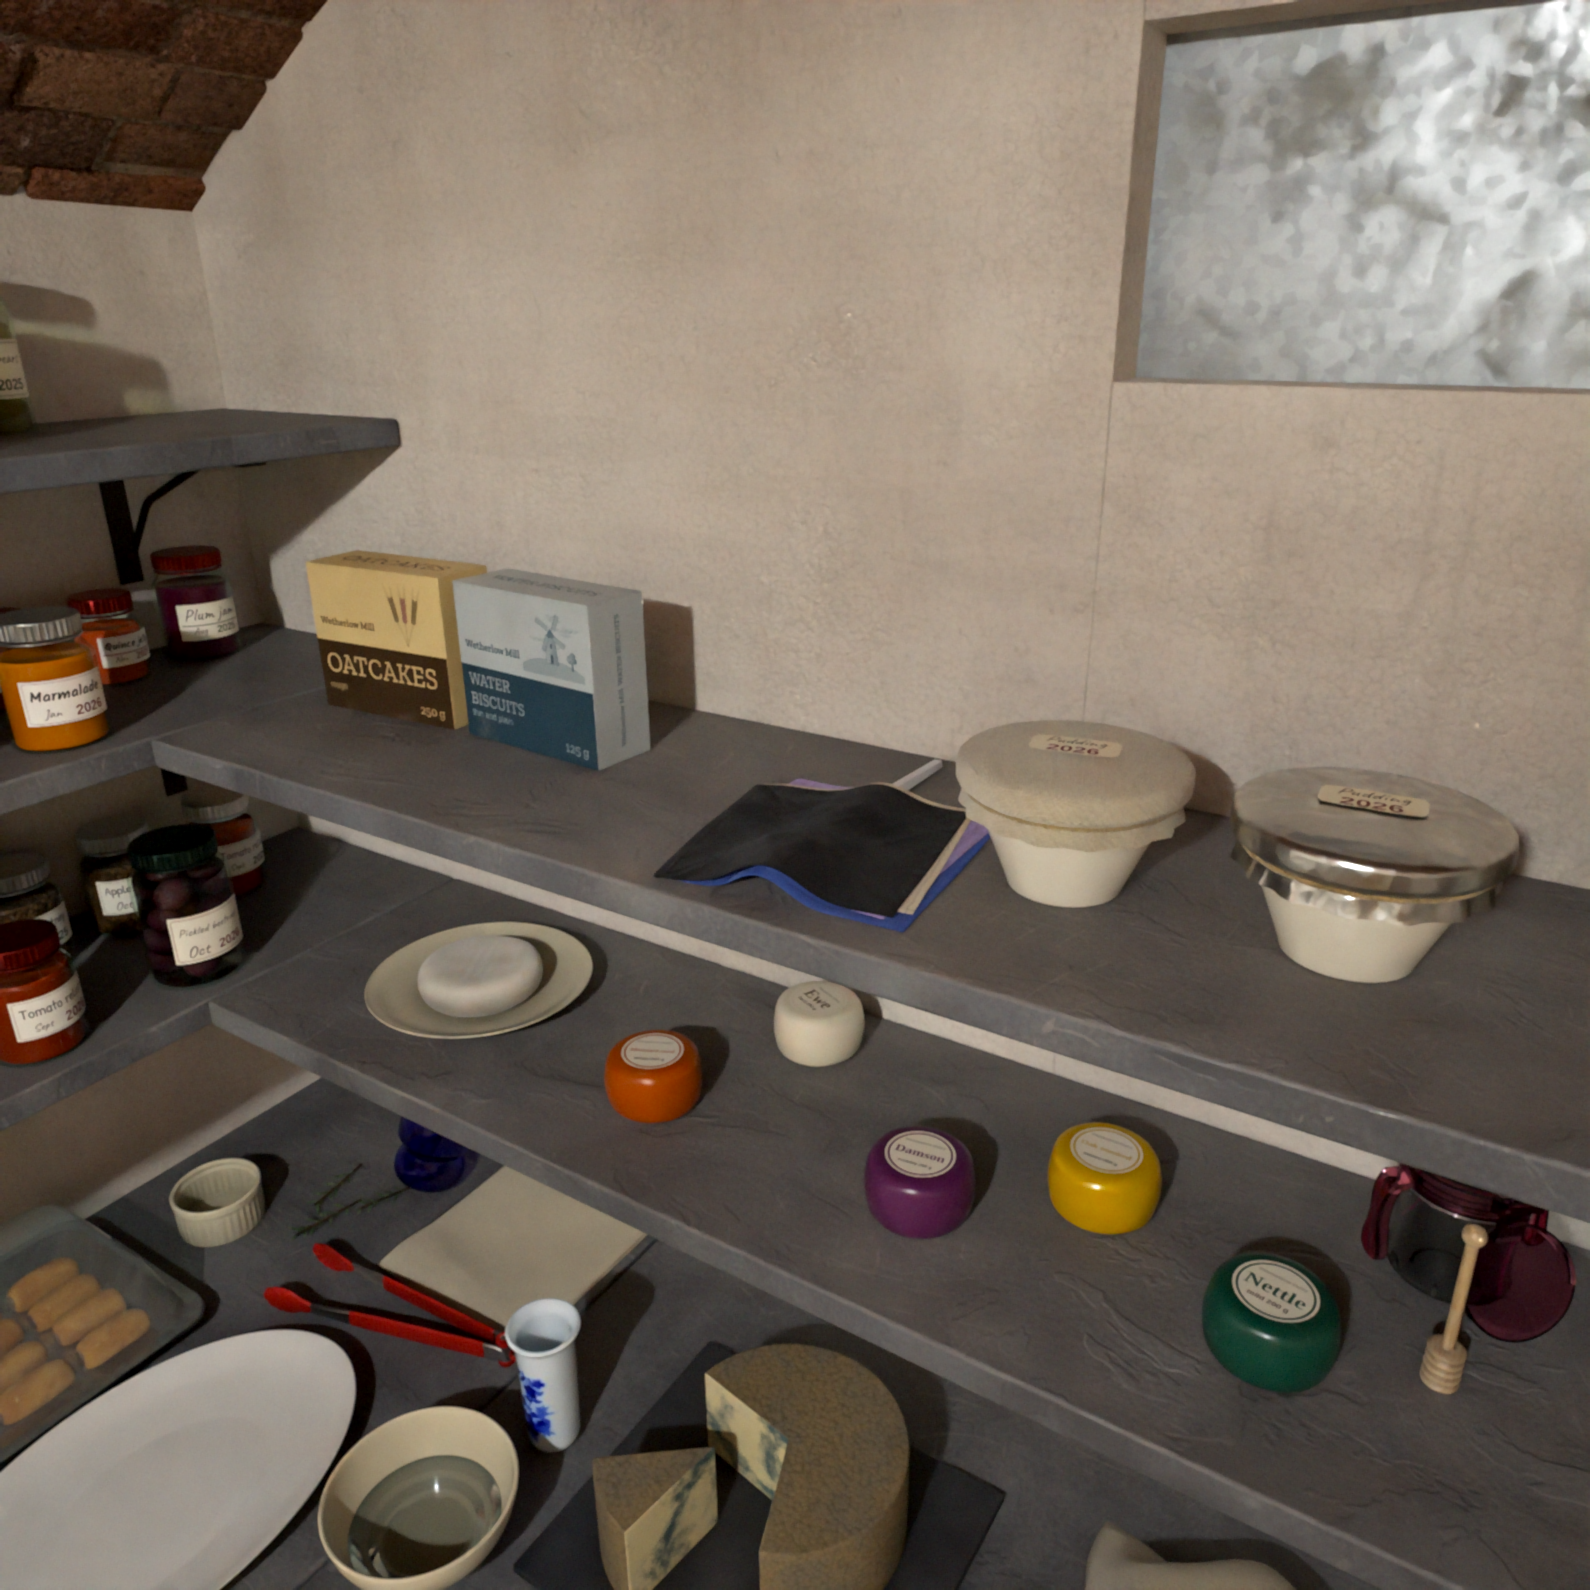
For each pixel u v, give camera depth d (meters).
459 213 1.028
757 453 0.945
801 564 0.956
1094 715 0.864
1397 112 0.696
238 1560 0.937
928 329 0.839
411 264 1.076
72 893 1.243
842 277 0.861
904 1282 0.771
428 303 1.080
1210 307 0.782
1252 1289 0.704
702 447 0.971
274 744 0.981
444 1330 1.171
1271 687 0.791
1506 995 0.615
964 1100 0.946
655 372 0.973
